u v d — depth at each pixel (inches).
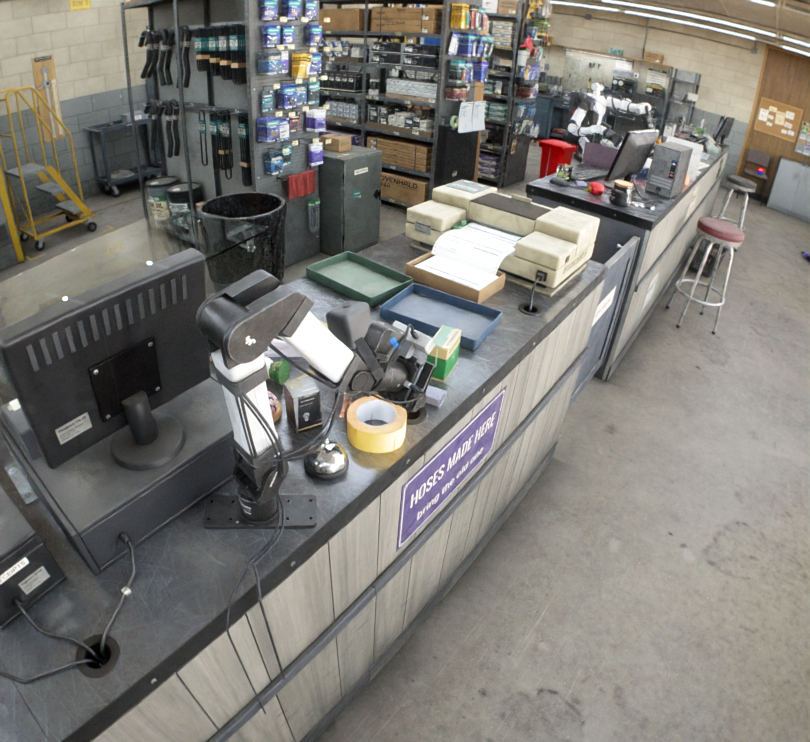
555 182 108.99
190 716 30.30
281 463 30.91
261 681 36.77
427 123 179.68
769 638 64.02
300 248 159.42
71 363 26.72
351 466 39.38
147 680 25.20
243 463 32.25
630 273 101.29
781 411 110.74
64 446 29.19
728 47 262.95
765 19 165.74
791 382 121.35
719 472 93.86
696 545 79.58
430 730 56.31
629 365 123.36
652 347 130.98
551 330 60.70
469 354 52.39
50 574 27.72
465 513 62.45
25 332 23.34
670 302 148.55
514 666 63.54
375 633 54.49
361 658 54.58
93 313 26.32
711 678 60.00
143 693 25.29
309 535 34.01
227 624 28.40
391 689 60.68
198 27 127.20
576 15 313.32
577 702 58.97
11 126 139.56
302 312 27.14
